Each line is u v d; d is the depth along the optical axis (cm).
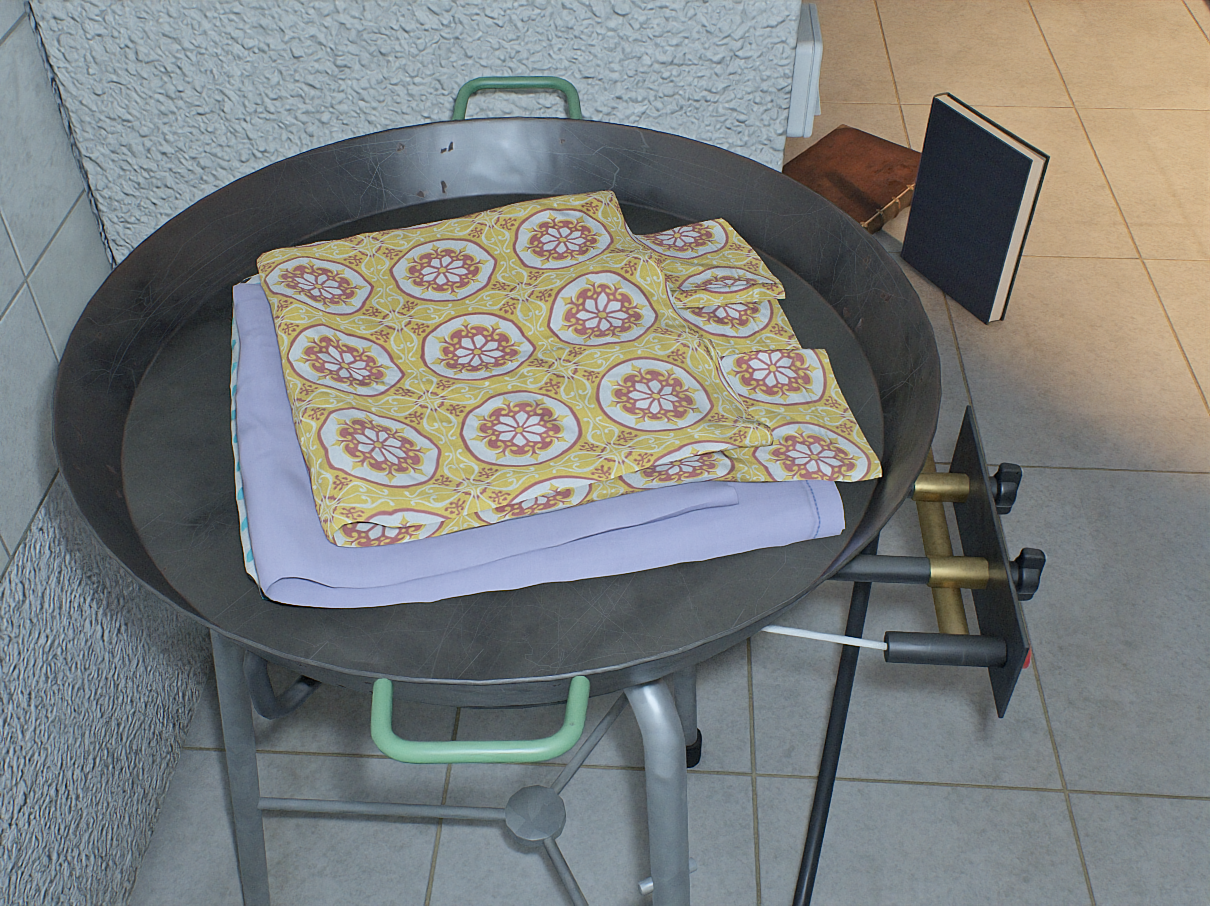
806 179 217.0
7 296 96.1
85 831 116.1
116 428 69.1
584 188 86.9
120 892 124.6
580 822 132.6
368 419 65.1
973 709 142.9
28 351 99.6
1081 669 146.9
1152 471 171.0
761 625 57.3
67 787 112.0
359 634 59.5
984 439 175.3
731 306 76.3
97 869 118.9
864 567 74.5
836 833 131.7
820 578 55.9
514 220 79.2
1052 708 143.0
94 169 107.5
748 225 82.6
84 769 115.3
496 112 101.6
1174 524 163.6
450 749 48.4
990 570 73.7
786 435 67.6
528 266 76.4
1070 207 217.8
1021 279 202.6
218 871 128.7
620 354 70.3
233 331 75.0
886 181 216.5
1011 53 259.3
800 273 80.1
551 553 61.8
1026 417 178.6
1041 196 220.3
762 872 128.5
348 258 77.1
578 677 52.0
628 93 99.9
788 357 72.1
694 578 62.0
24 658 103.5
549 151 86.4
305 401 65.2
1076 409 179.9
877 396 71.9
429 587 60.4
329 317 71.7
